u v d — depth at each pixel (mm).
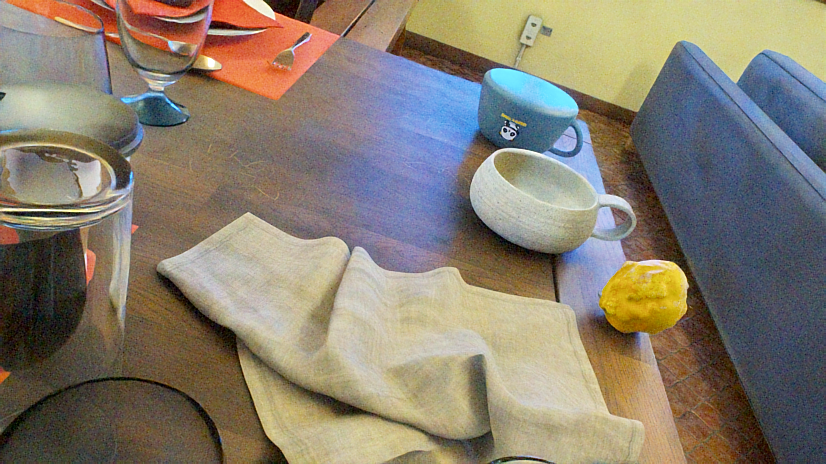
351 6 2319
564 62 3622
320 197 578
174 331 397
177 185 525
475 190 614
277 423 363
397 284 495
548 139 785
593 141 3316
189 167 552
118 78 644
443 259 557
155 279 429
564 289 579
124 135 376
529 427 377
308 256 477
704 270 2150
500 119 773
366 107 779
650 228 2642
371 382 376
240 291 438
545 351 492
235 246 481
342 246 488
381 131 736
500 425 372
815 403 1477
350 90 808
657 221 2723
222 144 601
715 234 2164
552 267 613
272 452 349
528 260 600
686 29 3454
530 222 577
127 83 641
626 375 503
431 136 768
